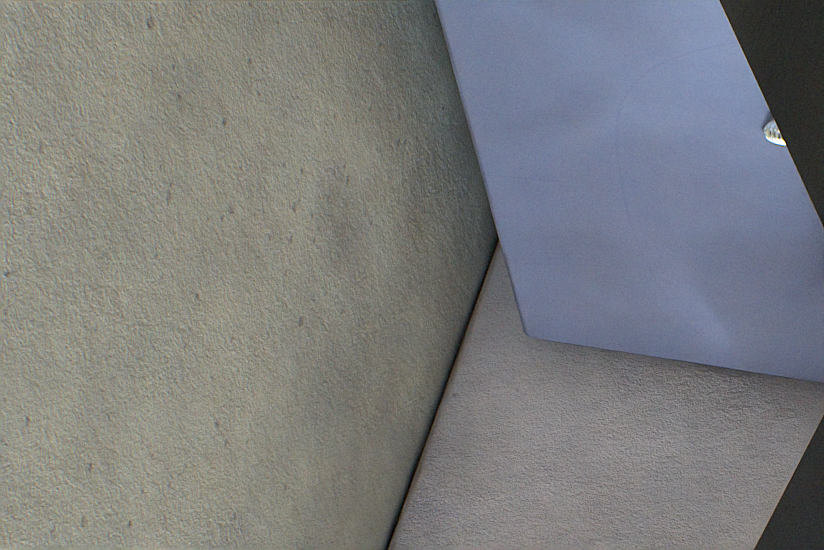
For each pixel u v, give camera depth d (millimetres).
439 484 528
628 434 530
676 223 486
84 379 369
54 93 344
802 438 524
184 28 383
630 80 450
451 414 538
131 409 387
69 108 349
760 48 86
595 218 492
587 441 530
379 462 512
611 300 517
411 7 486
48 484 362
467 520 522
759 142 456
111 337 376
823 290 493
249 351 432
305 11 432
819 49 80
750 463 522
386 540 524
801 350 515
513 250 510
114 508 387
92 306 368
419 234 514
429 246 521
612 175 478
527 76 457
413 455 533
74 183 355
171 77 382
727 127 455
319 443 474
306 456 469
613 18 435
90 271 365
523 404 537
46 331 354
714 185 472
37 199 344
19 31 331
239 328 426
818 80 79
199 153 397
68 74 347
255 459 443
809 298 497
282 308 444
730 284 500
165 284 392
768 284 497
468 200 543
